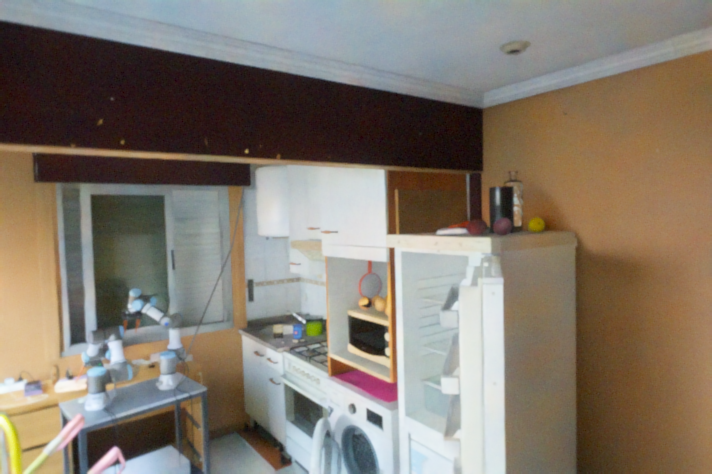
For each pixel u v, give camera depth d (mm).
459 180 2509
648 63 1775
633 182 1847
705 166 1649
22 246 2967
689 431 1730
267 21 1436
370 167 2044
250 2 1308
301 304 4187
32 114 1283
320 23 1462
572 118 2039
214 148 1589
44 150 1343
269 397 3465
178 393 2707
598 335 1992
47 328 3045
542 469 1865
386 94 2041
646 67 1788
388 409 2225
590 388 2032
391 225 2226
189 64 1533
